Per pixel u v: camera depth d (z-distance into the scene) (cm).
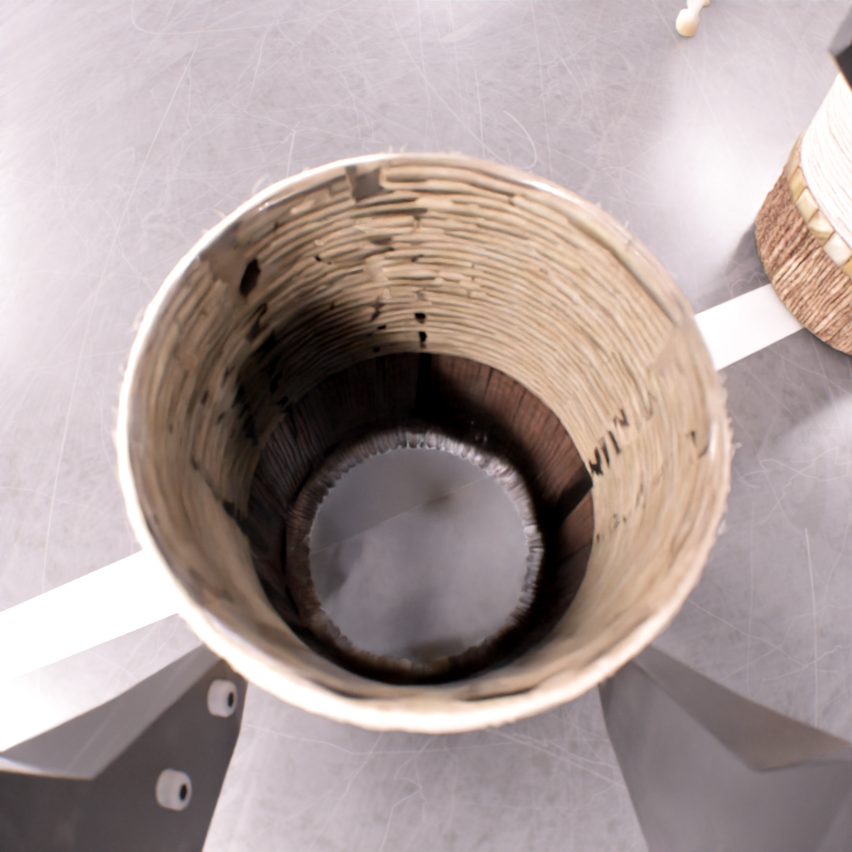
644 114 22.9
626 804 14.5
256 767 14.7
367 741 15.1
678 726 8.4
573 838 14.2
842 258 15.8
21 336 18.9
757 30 26.4
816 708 15.2
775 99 24.1
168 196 20.9
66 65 24.3
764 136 23.0
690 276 20.0
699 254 20.4
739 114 23.4
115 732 7.6
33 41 25.4
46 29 25.8
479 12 25.1
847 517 17.2
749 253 20.5
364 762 14.9
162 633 15.8
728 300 19.8
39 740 7.0
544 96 22.9
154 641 15.7
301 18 24.8
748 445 18.0
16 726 14.6
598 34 24.9
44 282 19.6
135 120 22.4
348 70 23.3
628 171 21.6
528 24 24.9
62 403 18.0
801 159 16.8
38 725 14.7
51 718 14.8
